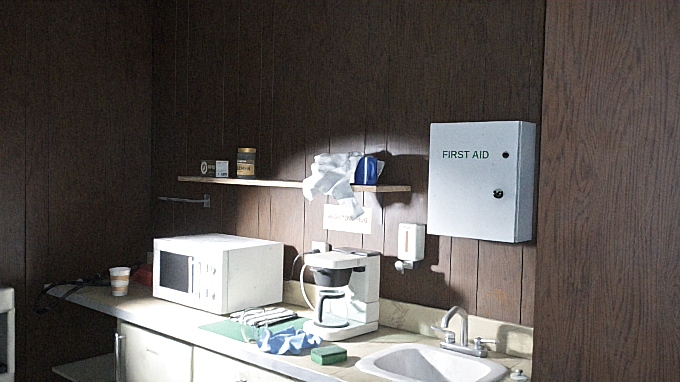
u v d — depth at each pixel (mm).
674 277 1100
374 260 2079
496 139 1777
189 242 2404
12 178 2636
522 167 1767
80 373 2735
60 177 2799
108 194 2990
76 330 2895
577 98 1212
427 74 2075
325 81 2374
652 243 1124
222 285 2232
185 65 2956
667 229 1107
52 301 2799
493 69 1918
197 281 2319
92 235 2935
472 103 1967
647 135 1127
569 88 1223
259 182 2322
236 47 2711
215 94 2812
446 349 1916
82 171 2880
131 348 2340
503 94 1898
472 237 1833
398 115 2155
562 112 1233
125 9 3015
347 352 1865
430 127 1922
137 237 3127
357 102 2273
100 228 2965
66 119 2808
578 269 1217
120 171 3034
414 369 1908
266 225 2606
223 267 2232
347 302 2120
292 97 2492
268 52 2578
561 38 1232
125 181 3058
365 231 2259
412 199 2123
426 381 1892
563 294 1238
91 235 2931
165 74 3066
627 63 1148
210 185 2849
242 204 2704
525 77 1851
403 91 2139
